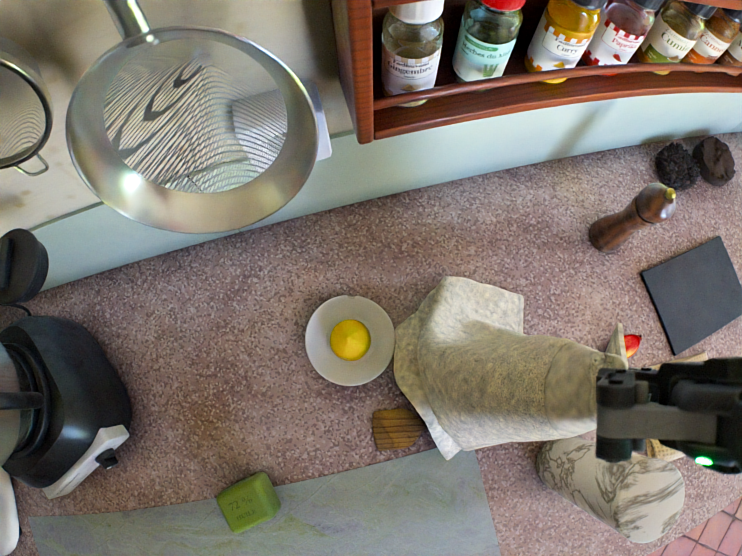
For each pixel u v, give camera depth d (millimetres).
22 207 366
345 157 463
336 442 527
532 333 551
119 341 560
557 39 269
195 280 577
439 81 322
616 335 277
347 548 496
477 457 518
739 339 539
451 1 267
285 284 573
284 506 509
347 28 205
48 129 210
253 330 560
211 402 540
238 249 585
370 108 276
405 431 522
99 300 574
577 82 321
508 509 502
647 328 548
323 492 512
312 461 522
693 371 123
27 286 315
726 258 561
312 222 591
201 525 503
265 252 583
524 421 290
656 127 555
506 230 583
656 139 603
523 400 283
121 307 571
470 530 497
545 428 272
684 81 324
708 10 228
